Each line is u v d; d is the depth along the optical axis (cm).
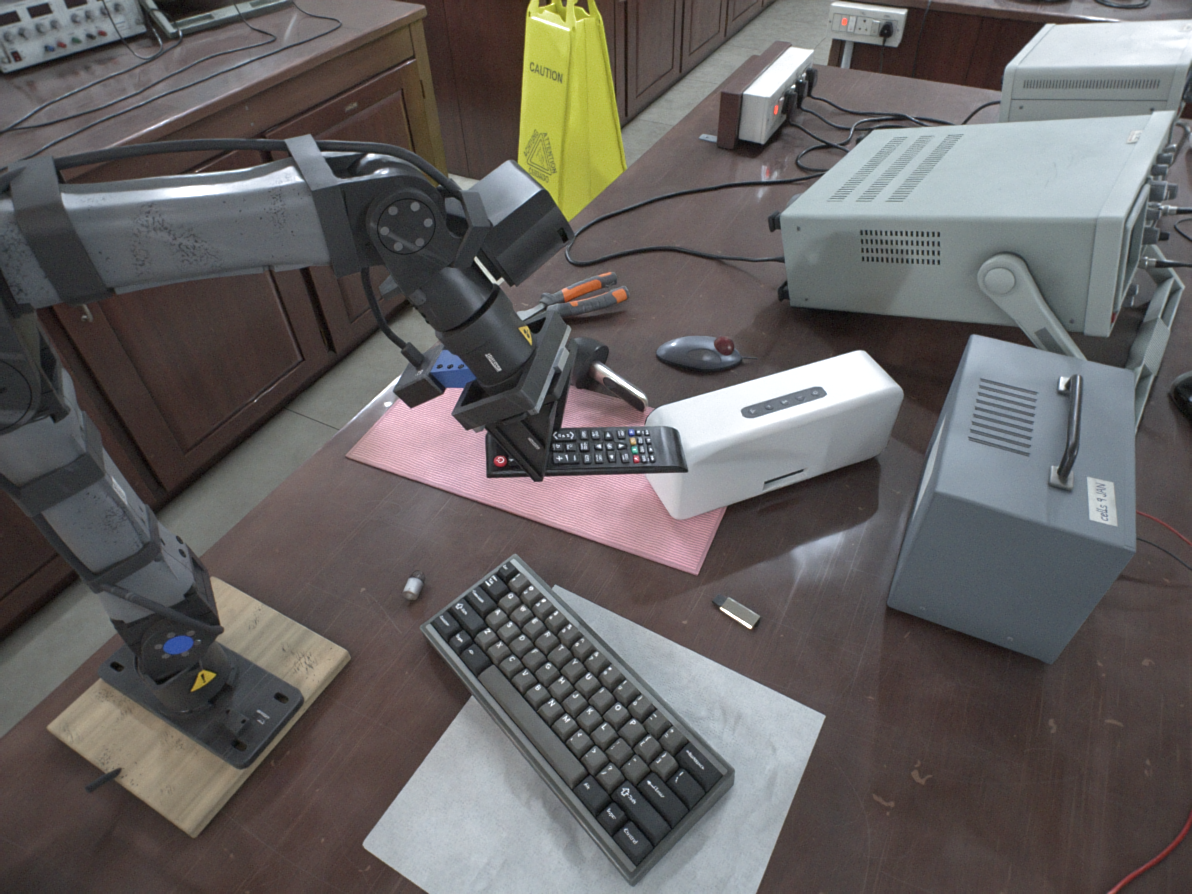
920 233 94.0
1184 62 105.2
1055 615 66.9
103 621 181.1
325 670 71.2
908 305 100.5
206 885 59.9
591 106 260.3
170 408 190.6
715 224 131.3
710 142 154.6
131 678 69.8
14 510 164.2
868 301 103.6
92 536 52.2
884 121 160.5
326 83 203.9
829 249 102.5
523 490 88.3
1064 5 214.3
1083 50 117.0
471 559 81.8
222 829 62.8
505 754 66.7
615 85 344.2
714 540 83.0
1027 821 62.2
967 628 72.7
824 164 146.8
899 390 83.9
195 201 43.4
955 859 60.3
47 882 60.2
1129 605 76.4
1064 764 65.4
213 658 66.4
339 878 60.1
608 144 273.2
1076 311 88.5
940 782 64.5
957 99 168.1
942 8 220.4
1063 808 62.9
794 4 514.9
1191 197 135.2
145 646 58.9
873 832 61.8
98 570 54.2
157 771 64.8
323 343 231.0
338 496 88.5
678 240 127.7
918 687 70.6
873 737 67.3
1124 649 73.0
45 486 47.8
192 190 44.1
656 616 76.4
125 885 60.0
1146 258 95.0
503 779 65.2
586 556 81.8
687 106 394.5
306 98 199.7
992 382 73.5
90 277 42.1
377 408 99.2
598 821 61.2
